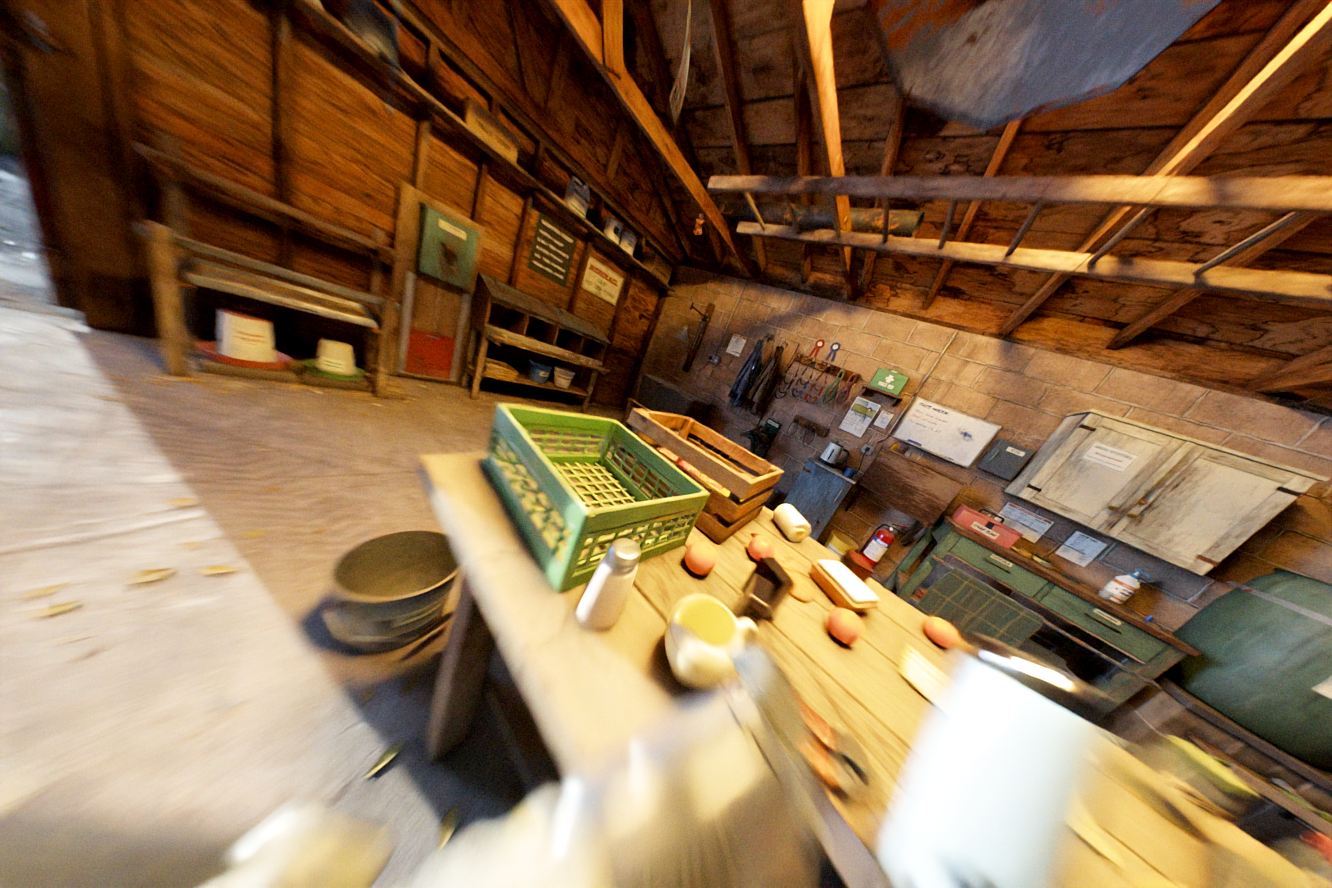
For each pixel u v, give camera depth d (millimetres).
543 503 393
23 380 1072
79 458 924
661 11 1934
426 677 801
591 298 3332
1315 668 1263
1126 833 391
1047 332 2121
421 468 482
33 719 528
